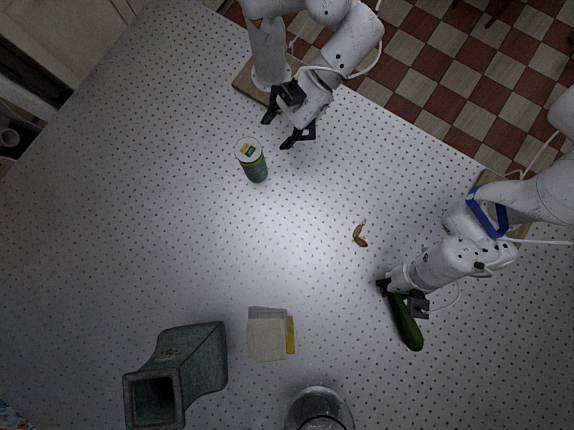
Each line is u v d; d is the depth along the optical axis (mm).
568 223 363
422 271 529
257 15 566
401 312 696
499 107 1617
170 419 436
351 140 813
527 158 1567
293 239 770
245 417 701
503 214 479
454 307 736
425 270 520
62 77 1104
